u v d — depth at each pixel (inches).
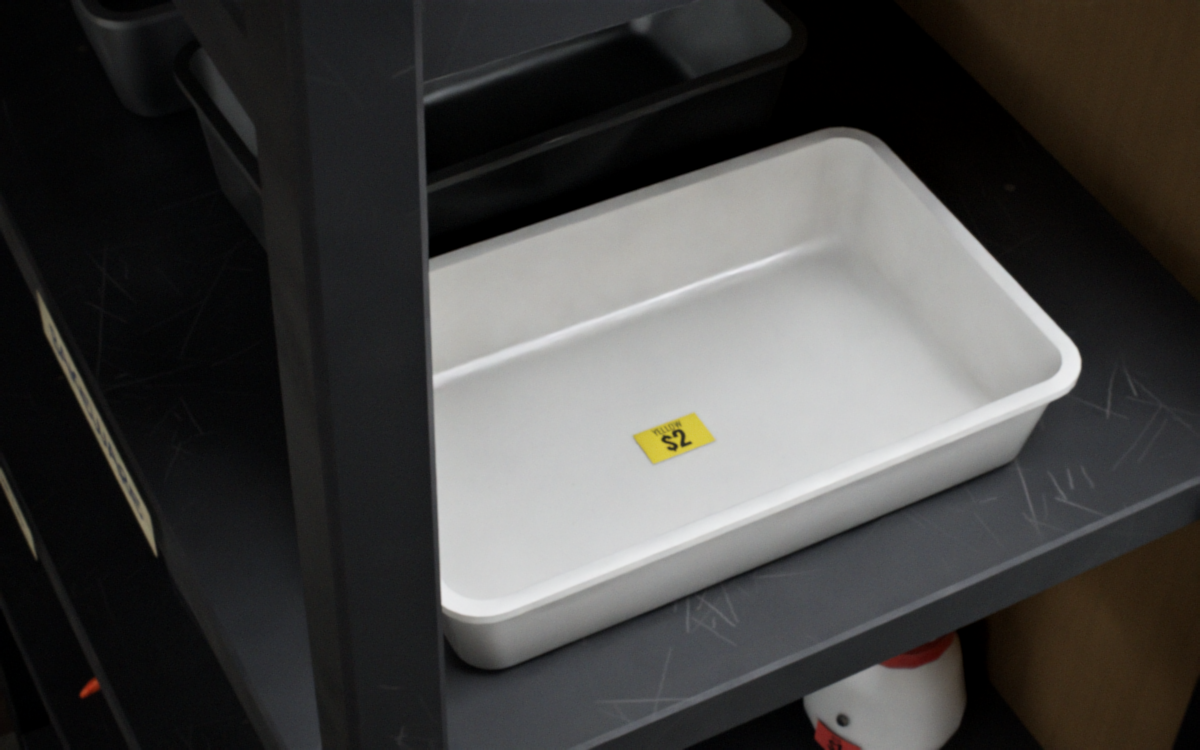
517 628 30.97
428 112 40.56
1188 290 37.99
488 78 41.09
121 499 52.23
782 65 38.17
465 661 31.81
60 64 41.54
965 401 35.84
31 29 42.29
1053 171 40.11
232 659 32.16
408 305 21.72
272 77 19.74
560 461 34.72
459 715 31.45
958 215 39.18
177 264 37.76
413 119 20.17
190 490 34.23
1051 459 35.18
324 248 20.68
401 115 20.06
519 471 34.55
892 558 33.68
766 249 37.79
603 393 35.76
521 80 41.28
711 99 37.78
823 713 46.47
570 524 33.83
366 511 23.44
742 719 32.75
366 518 23.51
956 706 46.39
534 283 35.75
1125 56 37.42
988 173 40.01
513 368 36.09
